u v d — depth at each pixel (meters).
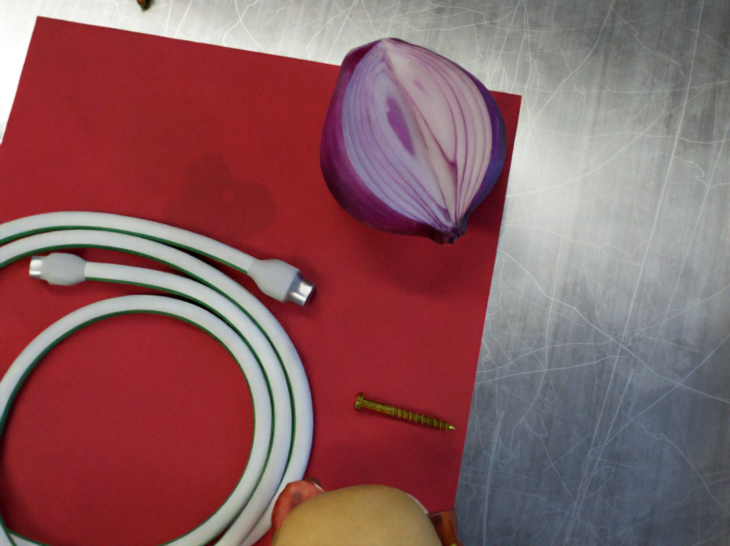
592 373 0.448
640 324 0.452
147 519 0.436
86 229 0.459
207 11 0.486
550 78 0.477
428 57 0.424
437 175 0.426
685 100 0.474
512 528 0.434
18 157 0.471
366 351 0.450
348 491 0.372
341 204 0.430
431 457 0.440
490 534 0.433
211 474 0.440
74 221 0.457
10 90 0.479
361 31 0.483
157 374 0.449
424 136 0.428
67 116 0.475
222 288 0.450
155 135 0.473
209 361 0.450
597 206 0.464
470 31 0.483
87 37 0.484
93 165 0.470
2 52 0.483
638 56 0.479
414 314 0.454
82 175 0.469
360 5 0.486
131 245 0.454
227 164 0.470
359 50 0.432
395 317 0.454
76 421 0.445
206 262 0.460
